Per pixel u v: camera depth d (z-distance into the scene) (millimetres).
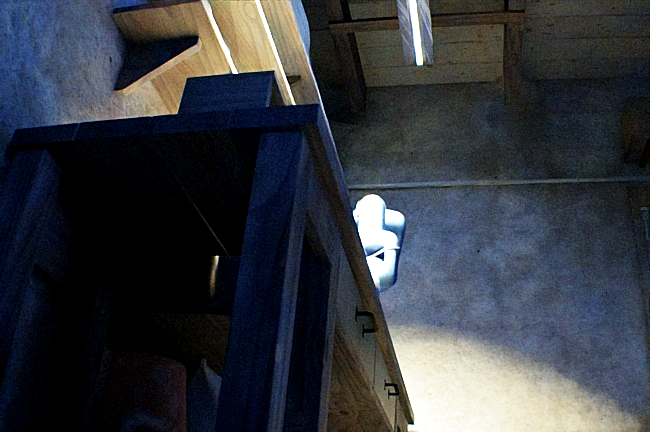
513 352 2877
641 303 2871
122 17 1483
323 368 1098
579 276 3000
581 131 3412
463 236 3223
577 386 2739
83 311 1237
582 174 3277
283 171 971
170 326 1348
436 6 3240
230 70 1629
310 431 1043
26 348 1148
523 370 2825
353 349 1426
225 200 1207
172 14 1469
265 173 975
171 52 1521
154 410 901
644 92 3469
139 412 890
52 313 1239
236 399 803
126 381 919
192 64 1617
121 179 1169
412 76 3713
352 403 1792
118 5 1518
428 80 3731
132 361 939
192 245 1379
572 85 3580
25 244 1030
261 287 878
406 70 3674
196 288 1314
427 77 3710
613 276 2966
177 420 924
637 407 2636
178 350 1491
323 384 1092
